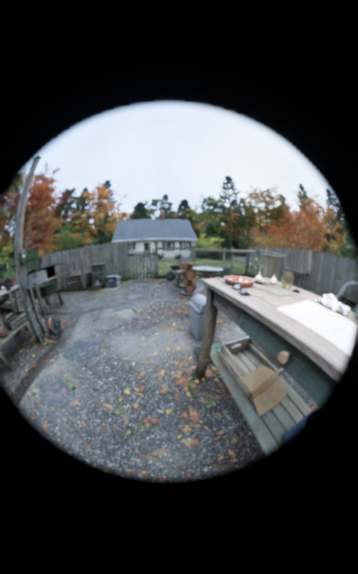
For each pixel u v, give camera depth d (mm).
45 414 324
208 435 426
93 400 636
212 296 714
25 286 884
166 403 704
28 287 899
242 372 558
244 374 539
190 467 209
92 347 1243
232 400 660
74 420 413
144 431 473
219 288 551
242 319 447
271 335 296
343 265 1058
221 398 695
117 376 919
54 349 1071
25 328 1208
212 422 519
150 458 277
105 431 416
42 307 1731
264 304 357
